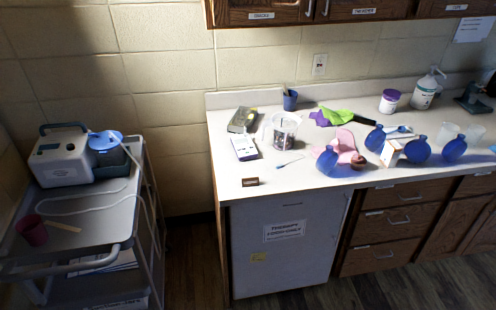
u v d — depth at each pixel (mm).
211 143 1495
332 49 1648
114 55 1454
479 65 1901
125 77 1526
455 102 1829
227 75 1619
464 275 2033
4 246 1120
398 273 2030
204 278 1967
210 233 2209
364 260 1801
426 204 1576
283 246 1597
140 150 1504
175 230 2222
